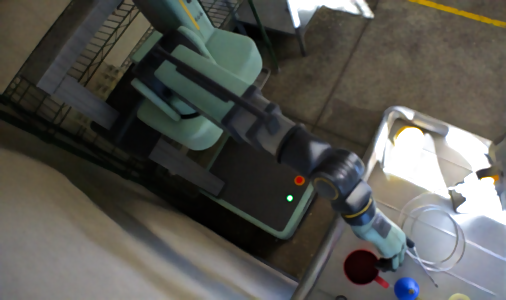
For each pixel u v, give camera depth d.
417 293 0.598
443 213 0.710
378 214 0.533
